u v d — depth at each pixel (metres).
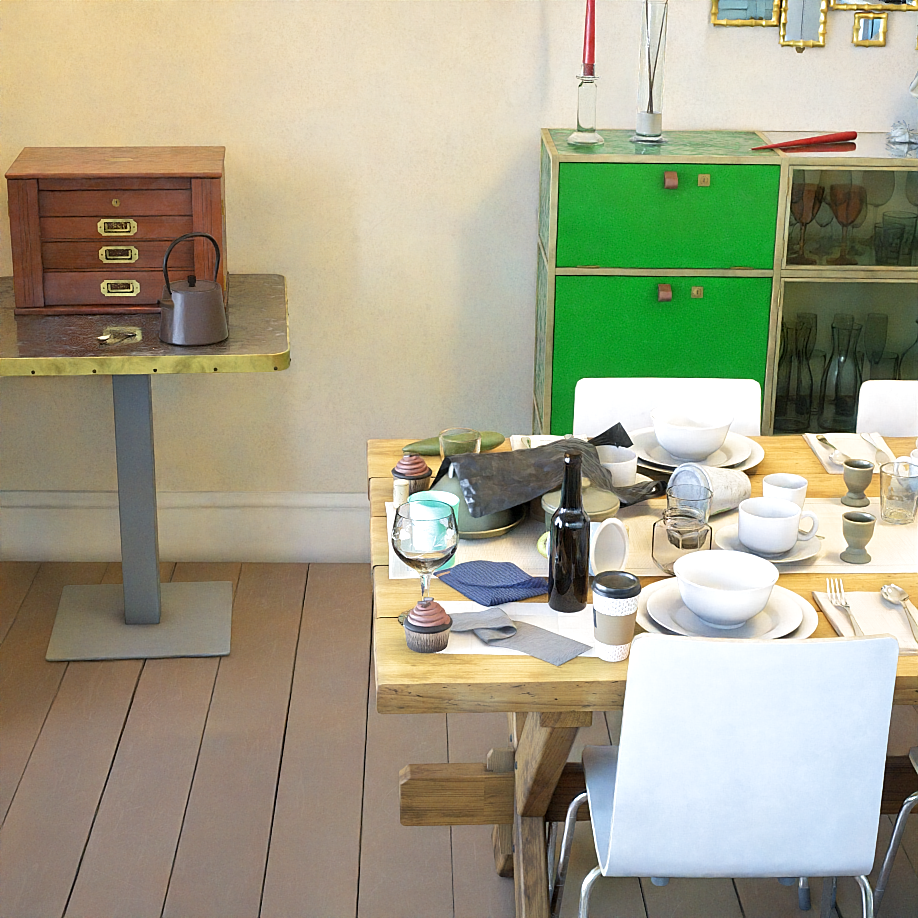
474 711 2.300
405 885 3.200
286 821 3.398
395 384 4.449
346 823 3.395
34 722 3.751
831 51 4.205
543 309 4.141
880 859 3.304
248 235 4.314
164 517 4.527
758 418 3.288
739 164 3.909
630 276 3.980
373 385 4.449
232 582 4.453
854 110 4.253
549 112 4.235
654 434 3.142
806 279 3.993
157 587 4.158
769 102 4.241
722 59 4.205
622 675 2.310
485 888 3.195
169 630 4.157
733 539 2.719
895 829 2.737
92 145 4.232
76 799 3.460
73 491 4.517
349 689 3.917
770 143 4.067
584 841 3.348
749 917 3.123
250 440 4.488
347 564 4.573
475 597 2.525
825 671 2.259
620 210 3.929
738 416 3.290
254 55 4.172
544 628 2.440
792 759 2.325
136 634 4.134
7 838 3.324
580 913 2.507
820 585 2.594
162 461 4.500
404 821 2.870
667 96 4.230
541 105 4.229
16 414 4.449
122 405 4.003
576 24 4.169
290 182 4.274
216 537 4.549
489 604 2.497
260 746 3.670
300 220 4.305
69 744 3.665
